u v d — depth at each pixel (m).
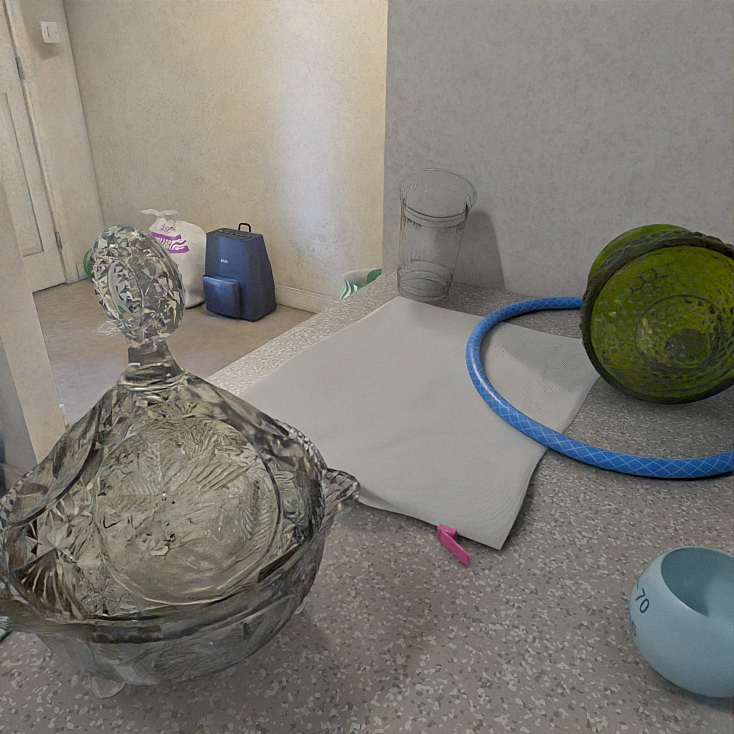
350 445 0.483
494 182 0.766
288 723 0.288
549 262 0.771
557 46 0.672
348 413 0.526
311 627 0.335
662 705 0.298
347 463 0.454
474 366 0.571
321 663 0.316
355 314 0.720
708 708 0.297
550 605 0.350
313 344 0.645
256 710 0.293
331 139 2.656
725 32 0.597
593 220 0.725
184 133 3.045
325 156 2.703
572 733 0.285
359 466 0.449
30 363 1.608
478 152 0.761
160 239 2.969
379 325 0.690
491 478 0.430
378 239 2.737
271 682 0.306
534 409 0.536
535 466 0.459
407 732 0.285
